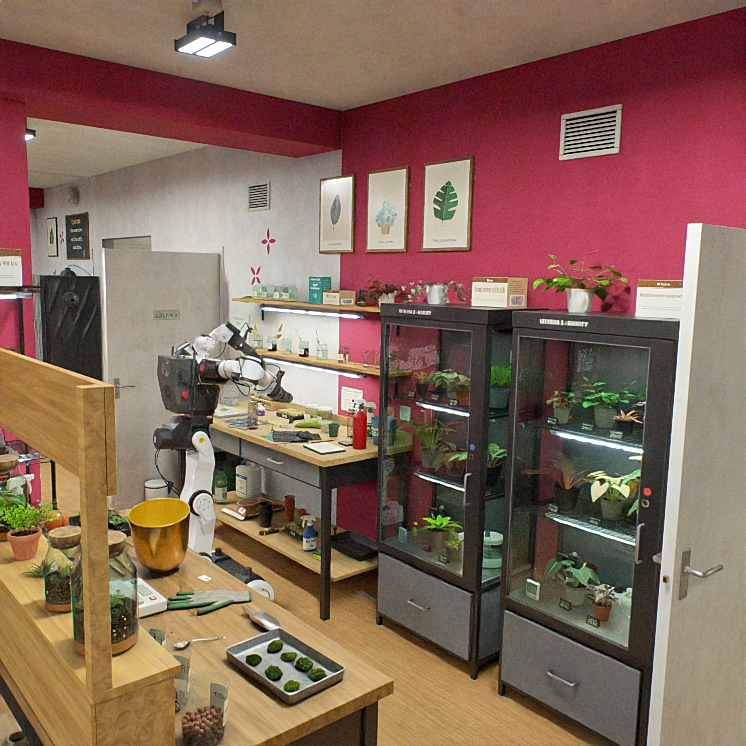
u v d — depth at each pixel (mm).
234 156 5445
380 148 4194
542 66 3314
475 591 3291
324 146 4382
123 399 5307
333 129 4408
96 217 7689
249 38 3115
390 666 3443
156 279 5375
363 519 4564
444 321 3319
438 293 3596
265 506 4639
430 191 3889
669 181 2898
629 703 2706
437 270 3915
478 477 3205
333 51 3269
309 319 4855
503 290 3254
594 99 3125
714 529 2198
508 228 3529
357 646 3623
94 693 1244
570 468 2837
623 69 3014
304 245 4839
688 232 1964
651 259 2979
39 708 1515
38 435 1503
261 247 5248
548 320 2858
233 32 3043
